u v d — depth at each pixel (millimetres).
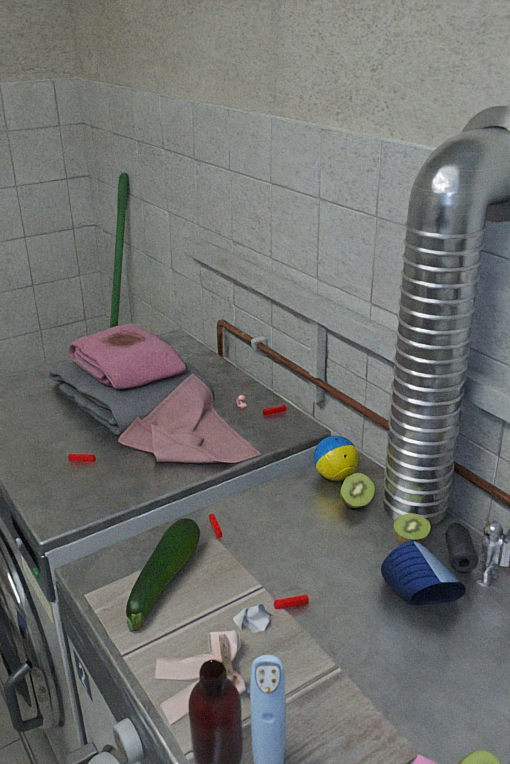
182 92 1639
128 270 2171
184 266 1852
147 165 1873
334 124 1243
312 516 1163
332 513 1169
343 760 789
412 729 825
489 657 912
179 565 1024
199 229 1732
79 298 2374
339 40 1178
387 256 1211
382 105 1138
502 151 908
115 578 1047
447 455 1083
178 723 833
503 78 946
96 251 2344
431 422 1045
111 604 998
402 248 1177
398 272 1200
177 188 1769
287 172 1380
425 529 1076
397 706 852
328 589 1020
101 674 974
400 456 1093
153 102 1753
